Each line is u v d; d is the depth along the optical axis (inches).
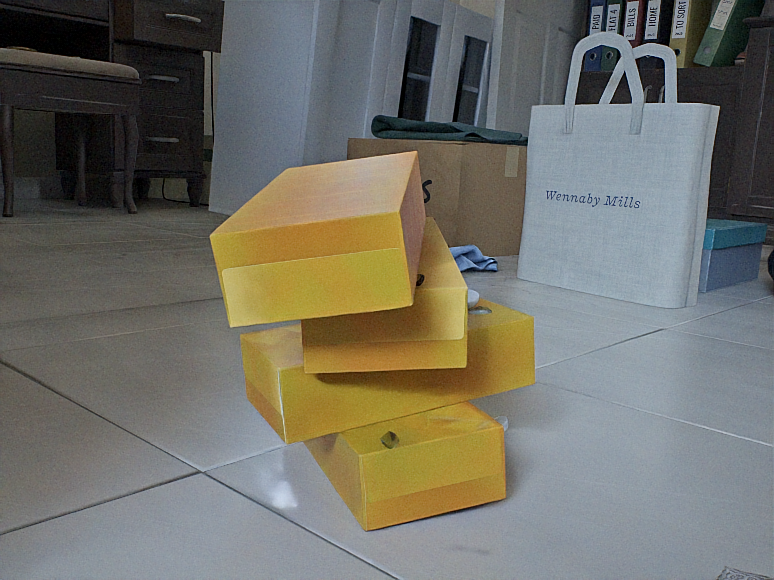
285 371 18.77
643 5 125.16
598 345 39.70
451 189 69.56
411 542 18.40
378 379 19.94
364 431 19.69
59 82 87.23
